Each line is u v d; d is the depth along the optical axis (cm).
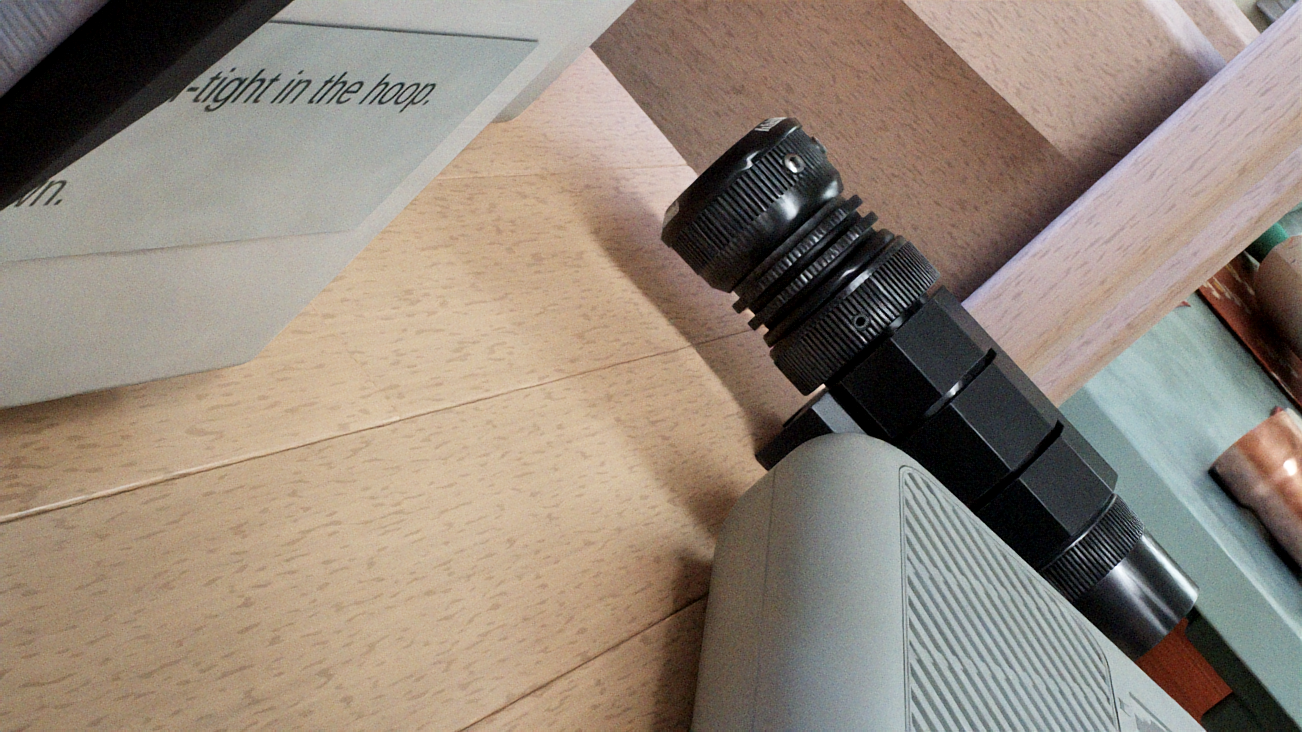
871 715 27.2
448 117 24.6
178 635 24.3
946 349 39.3
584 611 31.5
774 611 29.9
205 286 23.9
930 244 51.6
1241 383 90.3
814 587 29.9
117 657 23.3
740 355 43.3
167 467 26.4
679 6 51.1
